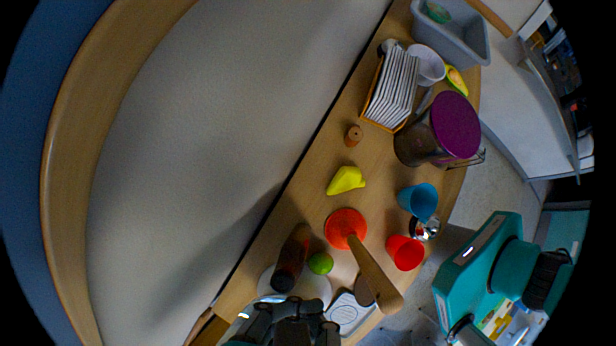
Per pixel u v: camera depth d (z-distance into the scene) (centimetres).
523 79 38.0
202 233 17.7
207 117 10.5
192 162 11.3
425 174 39.5
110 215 6.1
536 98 34.8
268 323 9.1
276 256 41.8
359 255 21.9
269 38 11.1
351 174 38.2
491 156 99.1
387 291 11.8
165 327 17.5
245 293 41.3
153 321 13.3
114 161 5.6
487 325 36.5
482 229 27.3
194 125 9.8
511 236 19.8
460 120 22.1
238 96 12.2
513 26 22.4
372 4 29.3
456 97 22.6
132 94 5.2
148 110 6.4
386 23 46.5
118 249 7.0
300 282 34.4
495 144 97.9
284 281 20.8
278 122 21.7
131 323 8.8
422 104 40.5
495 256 20.4
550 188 66.8
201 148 11.5
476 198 98.0
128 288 8.3
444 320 22.7
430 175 39.2
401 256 35.1
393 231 38.9
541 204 71.4
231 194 20.1
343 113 44.4
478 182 99.3
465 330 15.6
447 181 38.2
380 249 38.7
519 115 57.0
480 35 30.8
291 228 42.3
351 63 43.7
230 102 11.8
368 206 40.6
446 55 39.0
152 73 5.6
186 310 24.3
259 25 9.5
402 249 37.1
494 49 44.7
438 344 77.1
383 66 35.3
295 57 16.1
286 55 14.5
